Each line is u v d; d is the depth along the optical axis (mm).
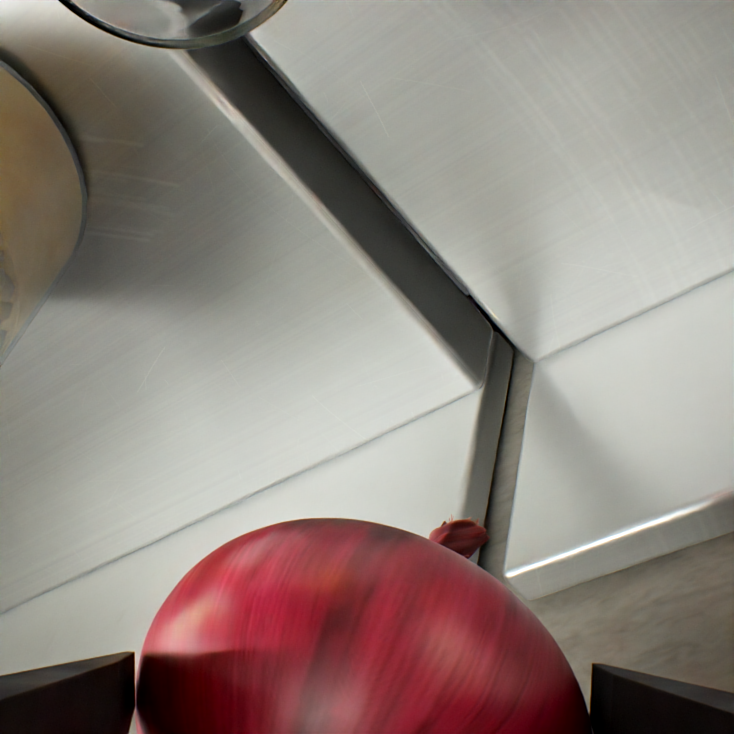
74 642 523
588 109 371
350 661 179
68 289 467
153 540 543
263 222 426
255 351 462
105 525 545
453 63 373
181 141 414
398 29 371
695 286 398
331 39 378
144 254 447
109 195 436
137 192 432
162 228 438
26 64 412
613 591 342
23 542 567
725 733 151
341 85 387
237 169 415
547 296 414
